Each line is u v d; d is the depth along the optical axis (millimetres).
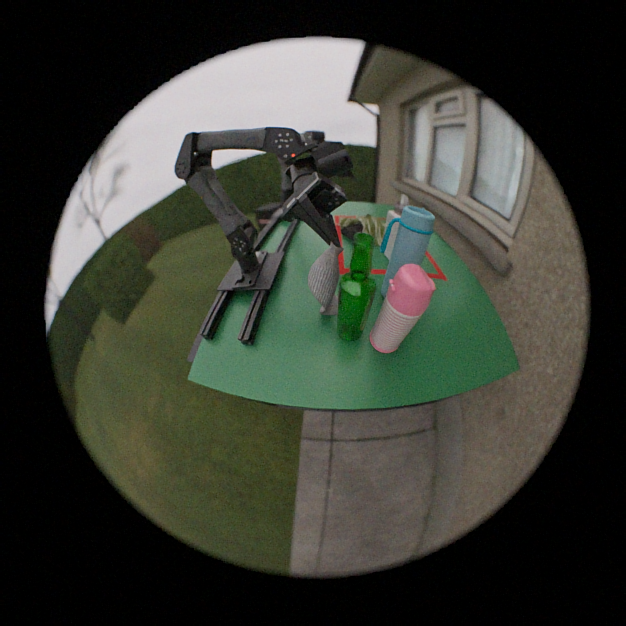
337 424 872
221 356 328
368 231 615
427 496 366
